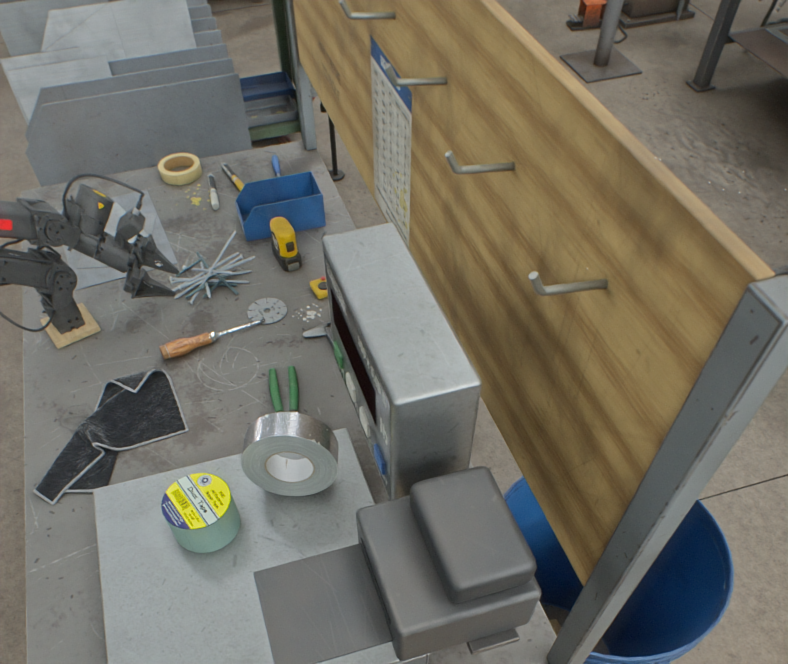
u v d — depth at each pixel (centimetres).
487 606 55.1
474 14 64.5
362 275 64.2
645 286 49.9
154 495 99.4
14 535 211.0
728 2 327.5
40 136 163.6
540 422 74.7
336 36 114.6
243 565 92.4
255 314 132.6
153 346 128.5
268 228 145.5
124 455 113.6
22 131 352.8
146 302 135.9
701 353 45.8
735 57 381.1
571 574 178.2
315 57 133.8
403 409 56.0
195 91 165.6
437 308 61.3
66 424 117.8
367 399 66.0
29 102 171.5
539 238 63.8
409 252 66.1
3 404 242.8
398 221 107.5
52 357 127.5
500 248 72.9
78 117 162.6
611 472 62.2
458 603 55.2
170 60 174.1
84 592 99.2
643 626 164.0
